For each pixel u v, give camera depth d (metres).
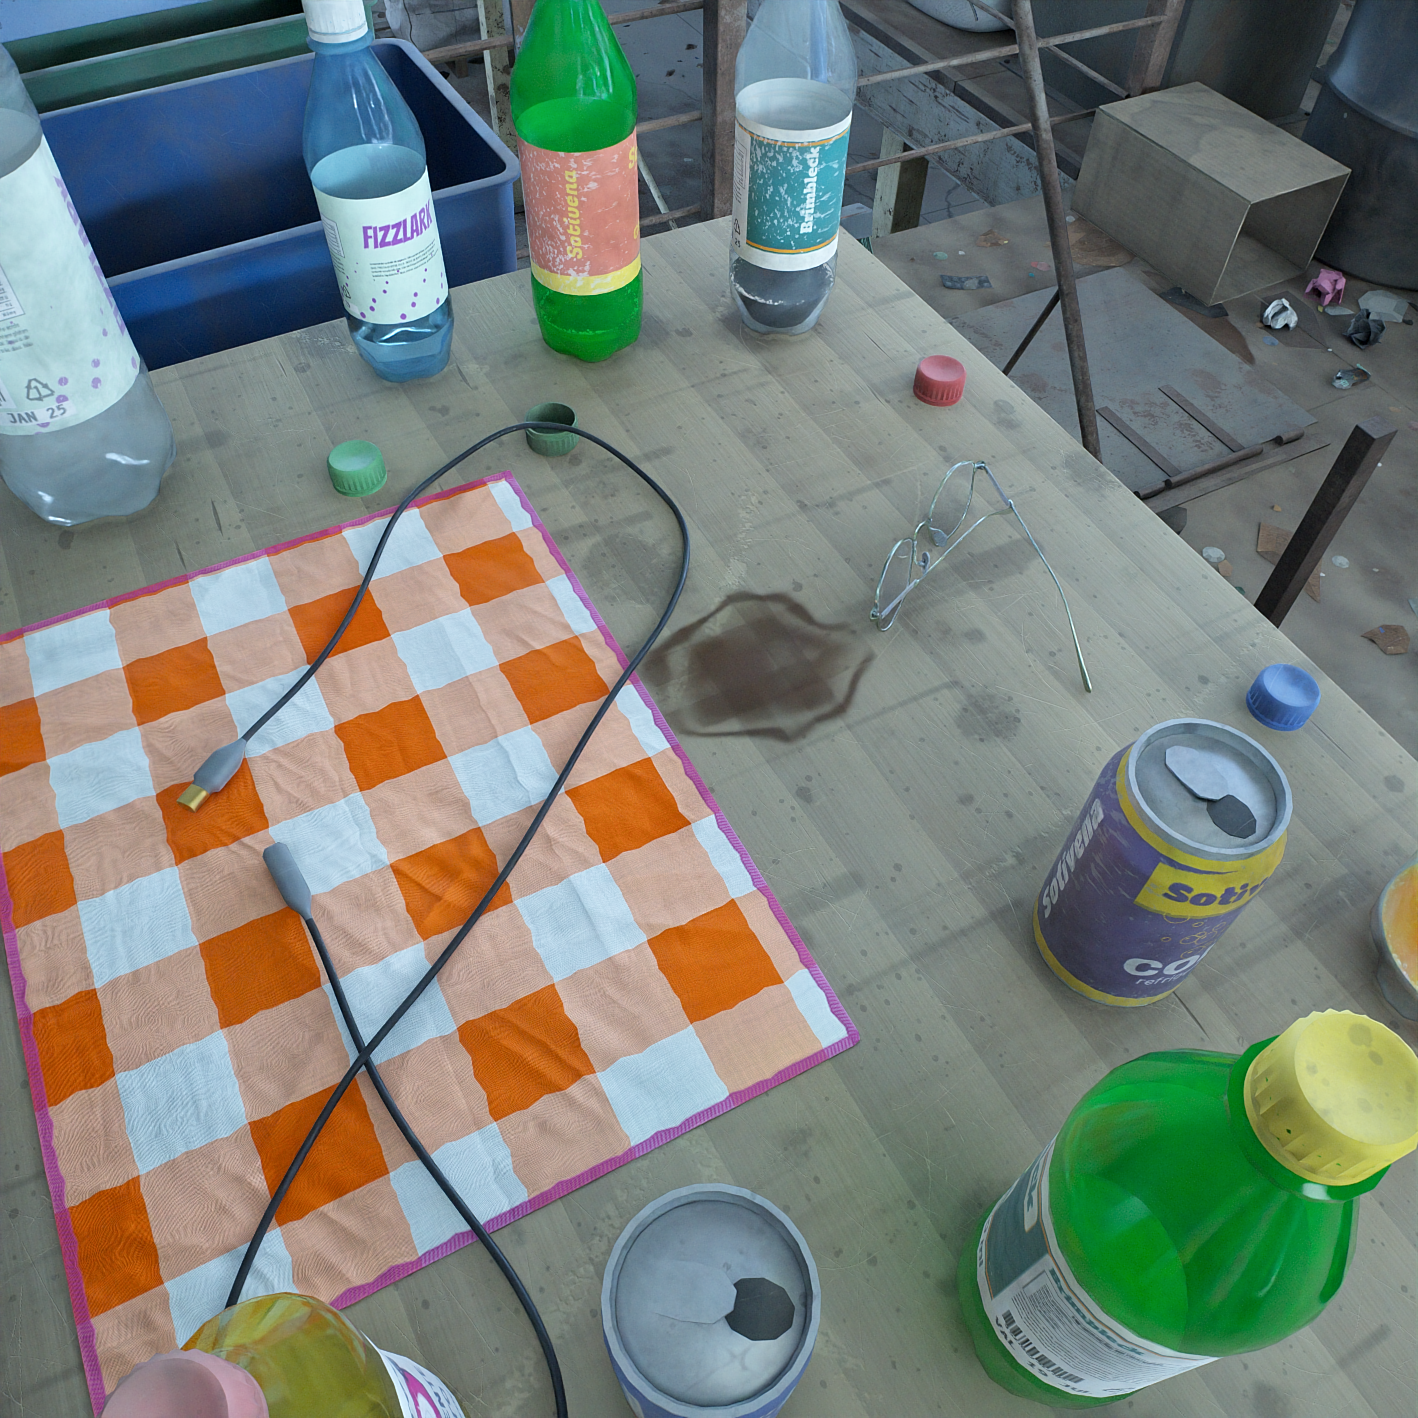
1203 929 0.391
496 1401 0.369
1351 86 2.006
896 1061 0.442
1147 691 0.557
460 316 0.734
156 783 0.511
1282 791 0.376
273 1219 0.400
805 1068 0.439
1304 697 0.535
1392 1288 0.393
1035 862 0.497
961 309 2.069
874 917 0.479
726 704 0.546
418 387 0.689
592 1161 0.416
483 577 0.593
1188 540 1.714
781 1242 0.290
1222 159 2.018
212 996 0.451
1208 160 2.013
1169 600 0.594
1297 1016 0.455
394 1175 0.411
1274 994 0.461
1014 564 0.607
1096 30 2.053
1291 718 0.535
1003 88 2.630
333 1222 0.400
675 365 0.707
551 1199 0.407
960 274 2.140
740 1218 0.293
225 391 0.684
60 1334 0.376
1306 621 1.619
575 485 0.638
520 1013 0.450
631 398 0.686
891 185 3.123
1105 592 0.596
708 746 0.531
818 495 0.637
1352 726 0.546
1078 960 0.434
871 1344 0.381
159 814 0.501
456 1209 0.404
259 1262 0.392
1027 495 0.641
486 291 0.752
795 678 0.557
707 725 0.539
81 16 0.598
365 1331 0.380
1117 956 0.416
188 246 1.046
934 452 0.662
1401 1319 0.387
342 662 0.556
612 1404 0.369
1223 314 2.079
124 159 0.969
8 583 0.585
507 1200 0.407
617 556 0.605
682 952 0.467
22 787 0.508
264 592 0.583
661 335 0.726
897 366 0.711
